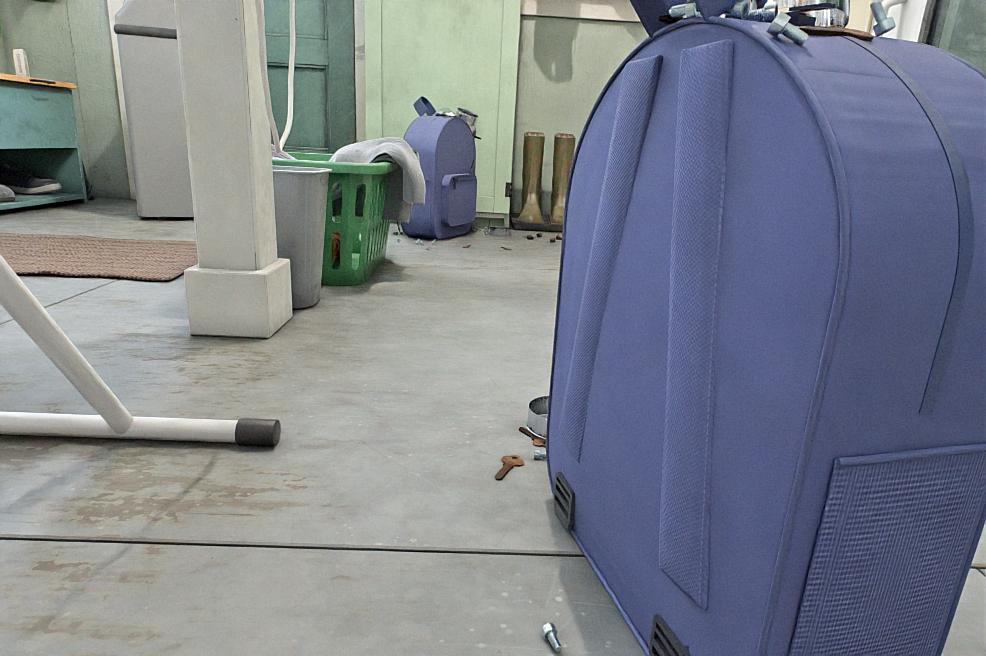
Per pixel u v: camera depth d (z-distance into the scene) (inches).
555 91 104.11
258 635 16.33
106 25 99.67
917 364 10.67
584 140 19.29
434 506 22.46
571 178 20.43
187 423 25.70
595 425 18.54
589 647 16.52
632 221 15.99
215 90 35.51
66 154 96.51
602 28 101.40
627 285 16.26
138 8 77.33
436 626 16.95
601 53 102.52
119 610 16.91
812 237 10.33
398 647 16.18
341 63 102.17
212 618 16.81
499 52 86.40
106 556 18.98
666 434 14.53
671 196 14.20
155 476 23.41
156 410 28.80
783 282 10.96
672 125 14.19
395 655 15.93
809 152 10.36
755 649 12.13
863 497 11.06
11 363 33.35
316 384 32.76
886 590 11.96
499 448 26.97
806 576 11.55
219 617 16.85
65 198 94.11
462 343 40.64
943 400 11.13
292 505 22.06
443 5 84.50
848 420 10.62
